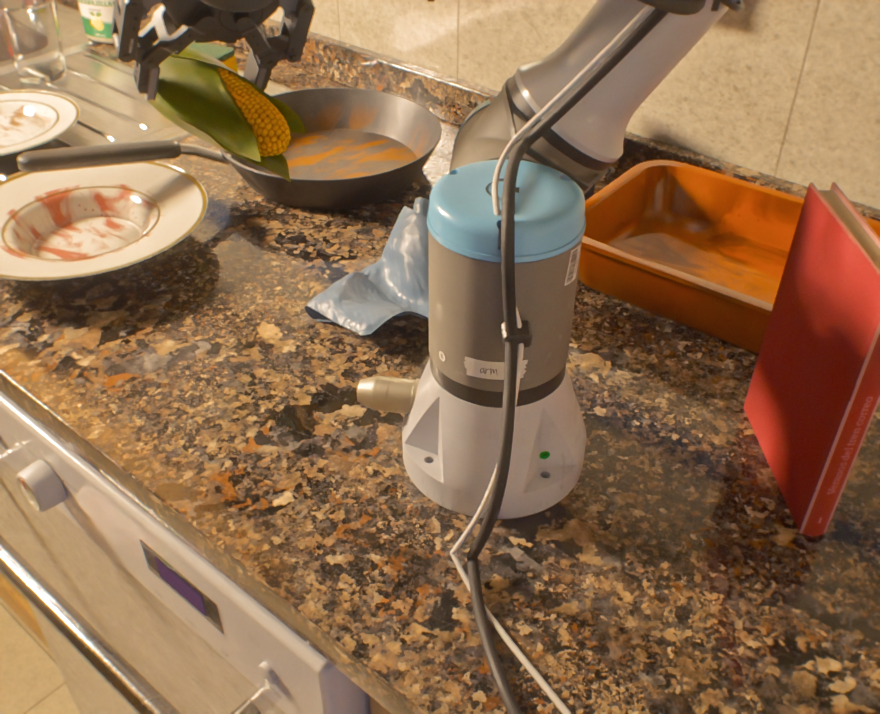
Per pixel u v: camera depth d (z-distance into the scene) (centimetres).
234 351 71.6
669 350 72.1
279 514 57.8
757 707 47.4
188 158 99.4
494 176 49.6
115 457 61.9
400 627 51.1
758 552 55.7
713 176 84.7
